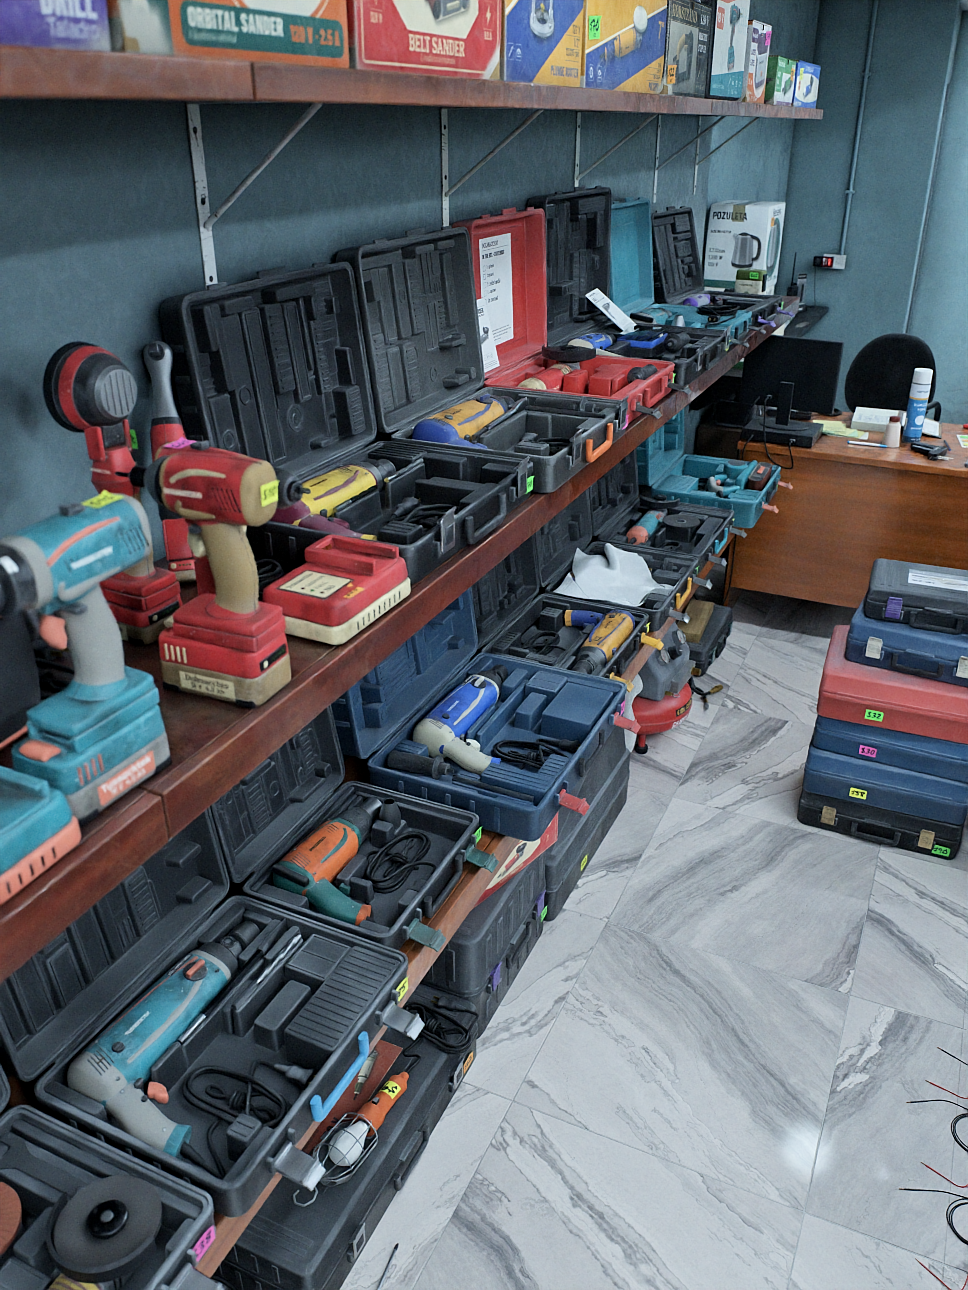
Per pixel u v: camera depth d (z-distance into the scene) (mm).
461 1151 2035
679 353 2646
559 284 2571
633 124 2941
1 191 1132
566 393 2105
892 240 5358
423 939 1621
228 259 1496
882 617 2724
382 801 1908
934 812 2788
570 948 2541
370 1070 2020
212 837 1603
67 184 1211
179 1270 1130
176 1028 1405
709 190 4054
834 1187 1961
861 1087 2168
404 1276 1809
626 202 2872
